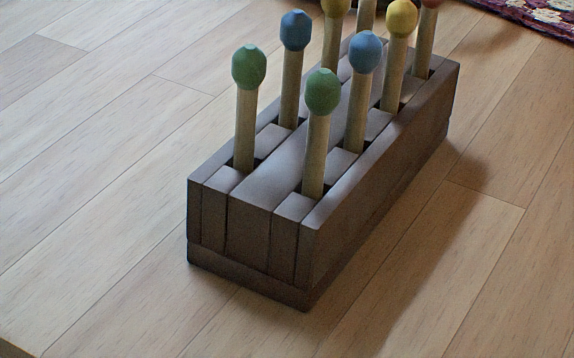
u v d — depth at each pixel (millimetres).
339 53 419
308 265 355
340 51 454
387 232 414
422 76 441
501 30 582
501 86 525
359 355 354
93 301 366
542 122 497
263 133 392
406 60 452
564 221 429
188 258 386
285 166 375
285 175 370
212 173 368
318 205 356
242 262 372
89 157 443
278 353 352
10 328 350
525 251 410
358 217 385
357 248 399
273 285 370
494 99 513
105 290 372
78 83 496
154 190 426
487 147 474
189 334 356
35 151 444
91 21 553
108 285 374
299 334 361
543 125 495
